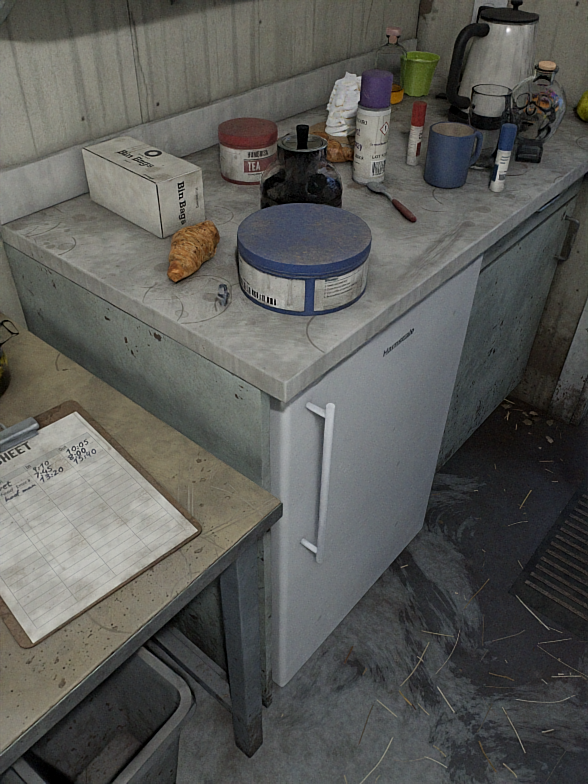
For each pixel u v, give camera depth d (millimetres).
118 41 1104
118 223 1076
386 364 1049
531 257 1586
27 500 816
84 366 1124
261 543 1014
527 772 1281
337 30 1516
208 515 809
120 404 962
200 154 1311
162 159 1050
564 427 2035
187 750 1303
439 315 1136
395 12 1655
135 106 1185
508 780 1269
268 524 825
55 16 1005
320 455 1003
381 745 1316
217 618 1298
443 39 1726
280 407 866
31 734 621
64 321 1088
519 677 1427
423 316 1083
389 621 1525
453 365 1310
